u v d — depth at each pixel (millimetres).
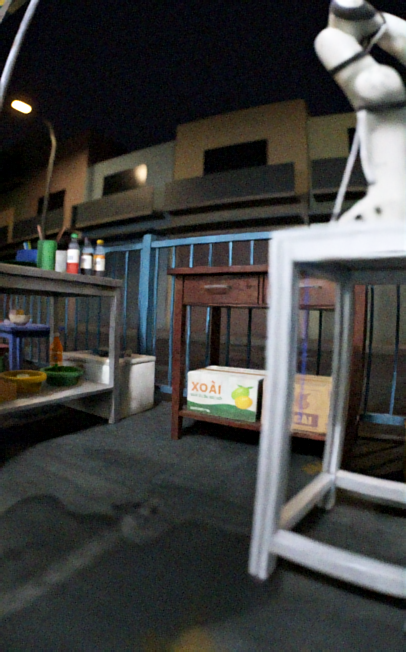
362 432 1611
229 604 540
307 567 649
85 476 1069
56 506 855
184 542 753
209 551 720
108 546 708
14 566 569
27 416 1641
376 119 576
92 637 422
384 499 932
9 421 1526
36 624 422
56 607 480
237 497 996
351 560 497
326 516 867
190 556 697
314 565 527
